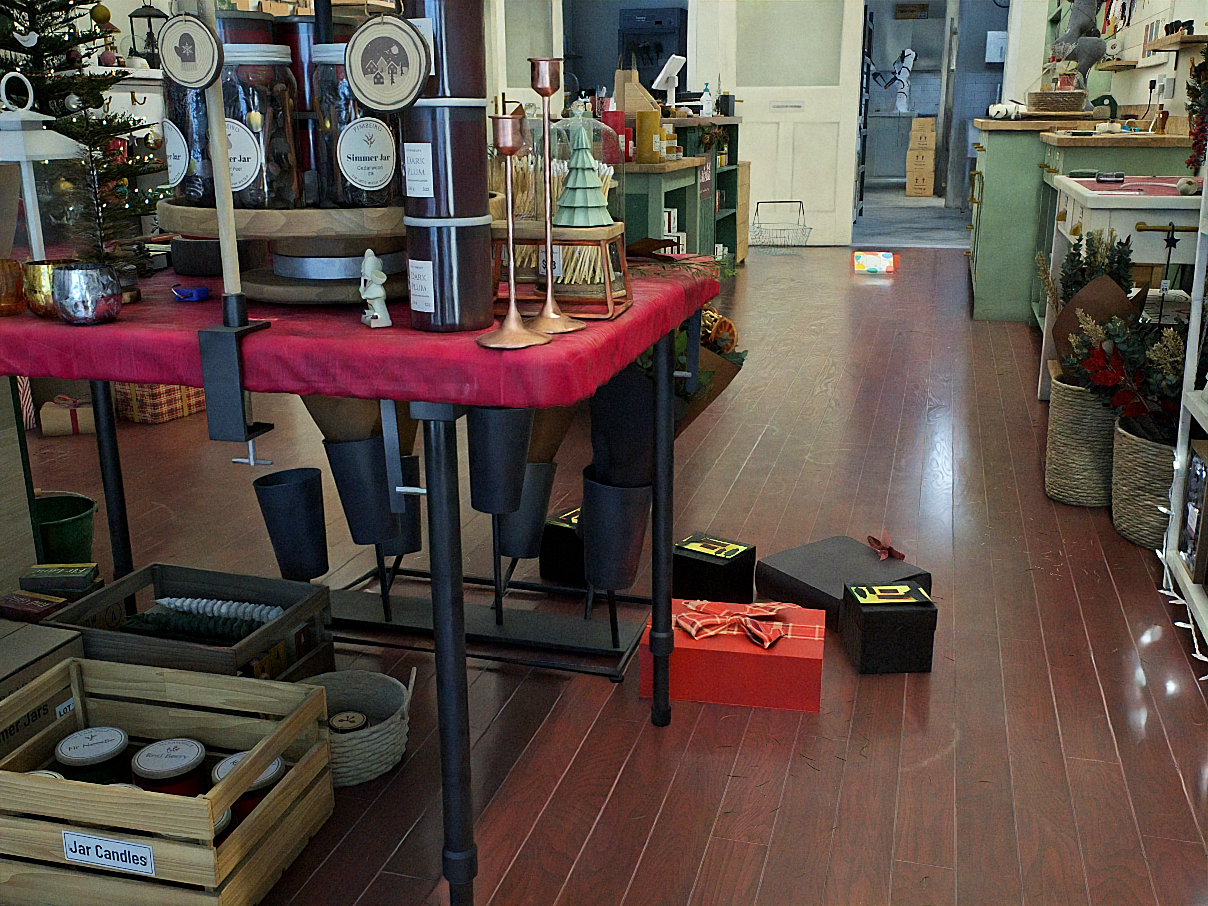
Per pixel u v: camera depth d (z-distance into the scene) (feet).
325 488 10.112
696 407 6.959
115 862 4.523
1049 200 15.796
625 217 16.939
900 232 31.235
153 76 15.262
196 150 4.142
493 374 3.447
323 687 5.215
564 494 9.917
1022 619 7.431
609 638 7.057
